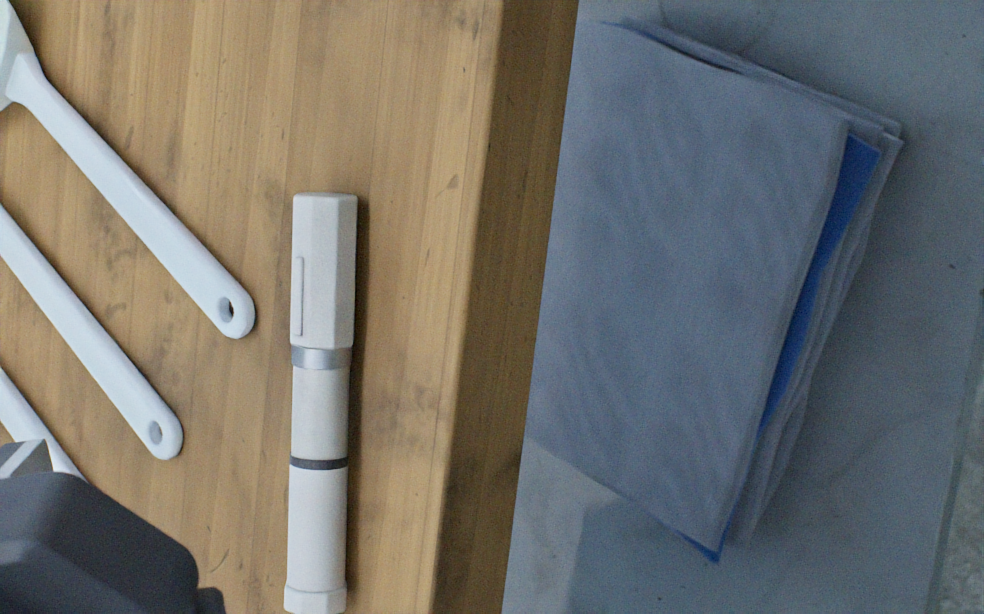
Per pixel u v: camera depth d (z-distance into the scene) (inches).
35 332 26.41
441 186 19.86
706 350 46.88
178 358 23.80
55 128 24.90
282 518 22.44
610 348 49.35
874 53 45.86
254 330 22.55
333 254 20.40
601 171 48.97
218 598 8.79
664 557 52.34
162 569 8.47
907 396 45.97
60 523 8.16
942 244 44.89
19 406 26.41
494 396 20.60
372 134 20.62
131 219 23.79
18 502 8.32
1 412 26.73
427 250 20.11
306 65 21.39
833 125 43.50
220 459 23.30
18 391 26.72
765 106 44.89
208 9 22.70
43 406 26.41
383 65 20.39
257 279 22.42
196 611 8.69
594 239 49.42
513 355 20.70
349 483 21.43
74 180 25.30
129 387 24.19
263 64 21.98
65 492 8.46
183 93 23.24
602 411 49.63
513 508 21.44
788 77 47.67
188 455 23.82
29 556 7.84
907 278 45.69
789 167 44.52
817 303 45.76
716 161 46.14
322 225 20.34
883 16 45.58
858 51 46.20
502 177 19.74
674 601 52.20
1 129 26.65
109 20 24.34
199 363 23.47
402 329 20.52
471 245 19.65
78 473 25.65
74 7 24.94
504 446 20.99
